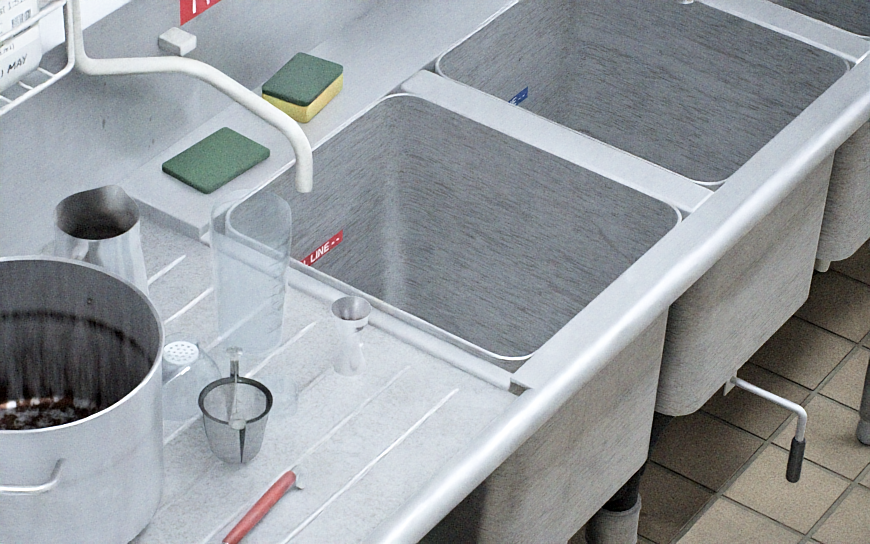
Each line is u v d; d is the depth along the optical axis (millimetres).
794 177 3013
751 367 4128
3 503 2376
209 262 2850
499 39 3291
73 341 2588
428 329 2753
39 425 2609
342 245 3149
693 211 2941
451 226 3178
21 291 2553
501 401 2680
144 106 2920
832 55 3228
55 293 2556
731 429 4003
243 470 2576
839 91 3151
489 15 3258
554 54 3439
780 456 3956
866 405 3938
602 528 3584
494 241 3146
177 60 2866
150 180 2938
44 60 2731
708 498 3872
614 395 2952
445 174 3142
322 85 3054
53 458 2352
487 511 2845
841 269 4349
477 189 3121
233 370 2575
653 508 3849
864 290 4305
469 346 2727
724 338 3189
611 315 2774
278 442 2613
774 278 3257
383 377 2703
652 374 3028
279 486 2505
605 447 2993
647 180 2982
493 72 3311
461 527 2883
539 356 2712
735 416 4028
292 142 2847
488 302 3202
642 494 3873
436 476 2555
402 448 2614
